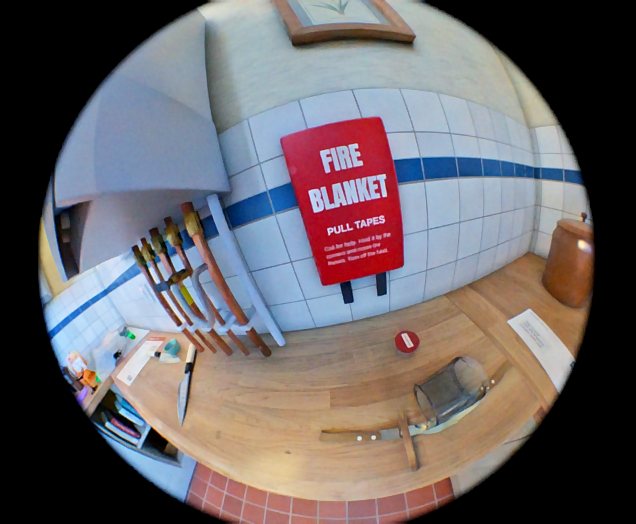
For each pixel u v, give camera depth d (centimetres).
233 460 9.2
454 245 28.2
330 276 27.4
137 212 11.0
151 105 5.8
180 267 32.9
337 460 9.8
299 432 15.0
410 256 29.8
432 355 20.9
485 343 16.5
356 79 16.6
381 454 9.2
